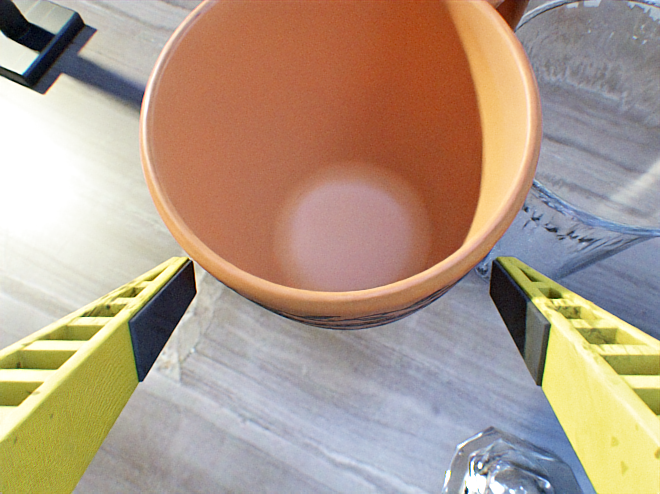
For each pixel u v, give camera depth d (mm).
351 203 188
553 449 245
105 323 86
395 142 169
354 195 189
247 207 160
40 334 82
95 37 346
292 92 148
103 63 338
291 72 141
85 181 306
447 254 150
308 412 255
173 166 110
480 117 124
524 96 98
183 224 95
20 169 311
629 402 62
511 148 106
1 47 331
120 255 289
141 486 245
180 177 113
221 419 255
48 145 316
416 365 262
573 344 76
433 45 124
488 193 122
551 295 99
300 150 173
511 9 136
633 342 79
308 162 180
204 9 107
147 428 255
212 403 258
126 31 347
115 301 95
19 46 330
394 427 251
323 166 186
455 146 144
